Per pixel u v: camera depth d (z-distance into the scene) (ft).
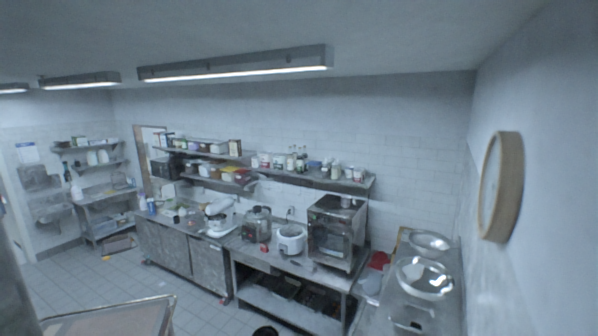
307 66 3.275
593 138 1.035
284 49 3.331
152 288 11.466
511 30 2.568
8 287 1.521
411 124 7.544
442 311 2.945
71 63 4.398
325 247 8.515
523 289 1.552
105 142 14.883
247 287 10.302
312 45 3.132
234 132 11.134
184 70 4.367
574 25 1.343
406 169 7.915
